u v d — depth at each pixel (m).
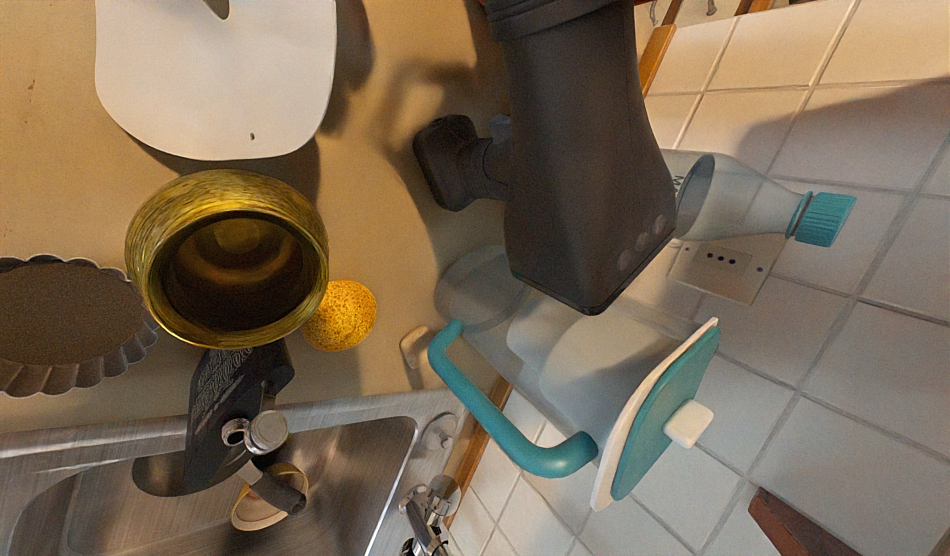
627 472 0.217
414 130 0.305
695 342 0.220
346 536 0.536
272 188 0.197
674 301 0.385
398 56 0.274
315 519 0.574
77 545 0.410
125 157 0.201
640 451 0.218
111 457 0.250
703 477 0.335
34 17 0.165
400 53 0.274
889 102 0.293
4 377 0.197
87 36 0.176
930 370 0.251
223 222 0.238
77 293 0.208
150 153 0.206
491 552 0.496
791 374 0.304
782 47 0.358
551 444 0.461
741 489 0.314
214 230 0.236
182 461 0.424
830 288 0.298
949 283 0.252
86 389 0.229
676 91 0.432
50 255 0.185
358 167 0.287
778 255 0.326
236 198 0.182
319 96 0.158
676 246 0.397
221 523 0.518
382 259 0.334
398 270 0.350
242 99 0.183
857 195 0.296
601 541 0.391
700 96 0.410
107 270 0.213
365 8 0.248
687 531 0.336
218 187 0.179
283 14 0.153
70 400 0.225
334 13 0.140
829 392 0.285
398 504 0.497
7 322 0.194
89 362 0.224
